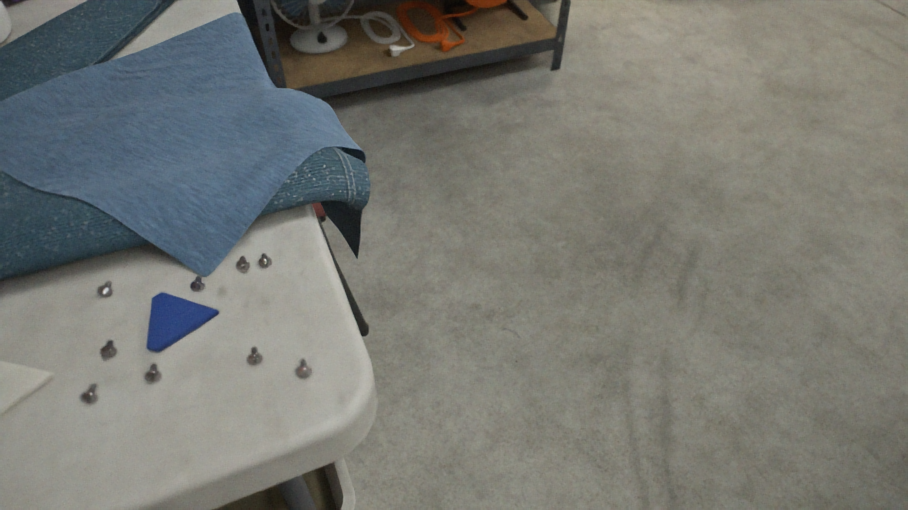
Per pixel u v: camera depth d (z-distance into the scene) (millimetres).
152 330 378
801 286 1405
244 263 416
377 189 1560
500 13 1980
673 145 1742
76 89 538
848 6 2410
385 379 1194
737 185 1637
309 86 1654
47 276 409
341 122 1743
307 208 466
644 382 1216
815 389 1222
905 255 1489
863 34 2256
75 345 374
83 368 364
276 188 439
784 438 1147
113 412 346
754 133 1801
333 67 1719
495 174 1621
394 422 1134
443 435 1121
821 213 1577
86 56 565
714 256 1457
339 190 458
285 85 1619
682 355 1263
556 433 1134
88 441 334
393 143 1689
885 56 2152
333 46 1766
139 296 402
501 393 1185
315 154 462
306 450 346
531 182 1606
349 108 1791
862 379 1243
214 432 341
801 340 1302
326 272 423
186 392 357
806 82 2008
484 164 1646
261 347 380
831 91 1978
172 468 326
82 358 368
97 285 406
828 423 1173
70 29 589
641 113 1842
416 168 1622
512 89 1896
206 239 420
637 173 1651
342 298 410
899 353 1291
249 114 504
